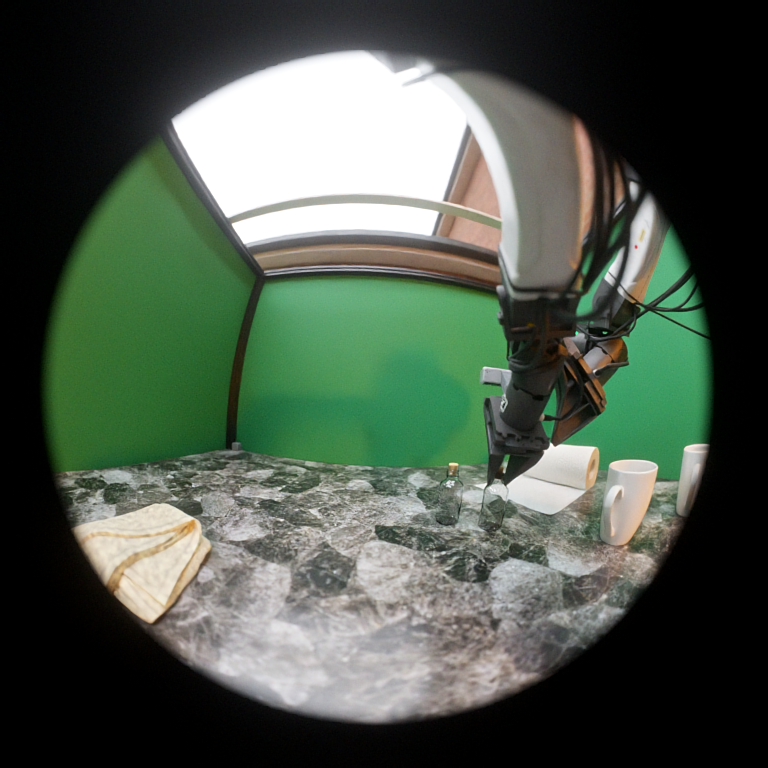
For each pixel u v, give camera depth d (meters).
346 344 0.661
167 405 0.313
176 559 0.064
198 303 0.387
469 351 0.674
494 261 1.310
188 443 0.382
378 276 0.707
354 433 0.619
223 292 0.487
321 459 0.603
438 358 0.665
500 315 0.168
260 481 0.359
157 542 0.061
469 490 0.382
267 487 0.337
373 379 0.646
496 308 0.710
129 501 0.091
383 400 0.638
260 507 0.250
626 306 0.107
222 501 0.229
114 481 0.094
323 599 0.101
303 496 0.329
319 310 0.676
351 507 0.308
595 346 0.174
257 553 0.142
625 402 0.241
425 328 0.680
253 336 0.654
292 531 0.207
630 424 0.215
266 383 0.631
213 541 0.131
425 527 0.243
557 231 0.055
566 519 0.169
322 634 0.061
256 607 0.070
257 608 0.069
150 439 0.247
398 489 0.409
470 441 0.628
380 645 0.055
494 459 0.206
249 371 0.635
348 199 0.380
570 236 0.053
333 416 0.625
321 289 0.690
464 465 0.611
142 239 0.123
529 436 0.187
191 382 0.404
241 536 0.162
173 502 0.160
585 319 0.059
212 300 0.444
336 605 0.096
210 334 0.467
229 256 0.460
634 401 0.208
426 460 0.614
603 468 0.284
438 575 0.137
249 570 0.112
